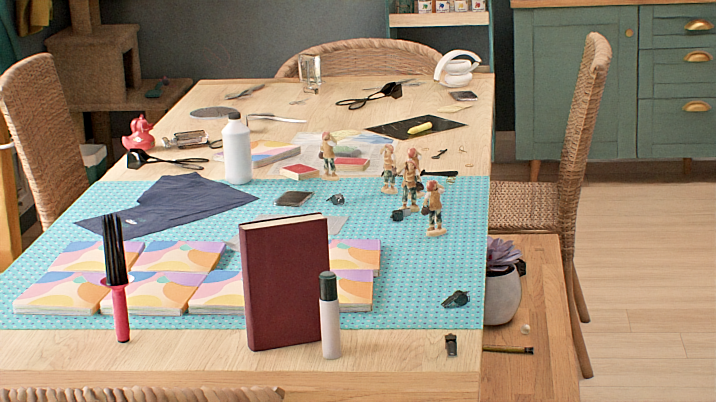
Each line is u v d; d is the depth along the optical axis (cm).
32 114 375.6
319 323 228.7
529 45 535.8
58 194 381.6
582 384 376.1
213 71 598.6
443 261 264.4
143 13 593.9
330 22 586.0
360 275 254.1
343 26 585.9
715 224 502.2
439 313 238.7
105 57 547.8
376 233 282.7
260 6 587.2
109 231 225.7
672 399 364.6
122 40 549.1
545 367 281.8
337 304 220.0
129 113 608.9
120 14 595.1
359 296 243.8
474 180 316.6
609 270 461.1
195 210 302.8
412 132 358.6
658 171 571.8
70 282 257.3
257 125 379.0
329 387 211.8
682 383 373.7
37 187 367.4
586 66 384.8
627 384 374.8
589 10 529.0
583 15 529.9
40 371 223.0
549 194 397.3
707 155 541.8
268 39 591.3
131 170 339.8
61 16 578.0
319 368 219.0
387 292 249.7
